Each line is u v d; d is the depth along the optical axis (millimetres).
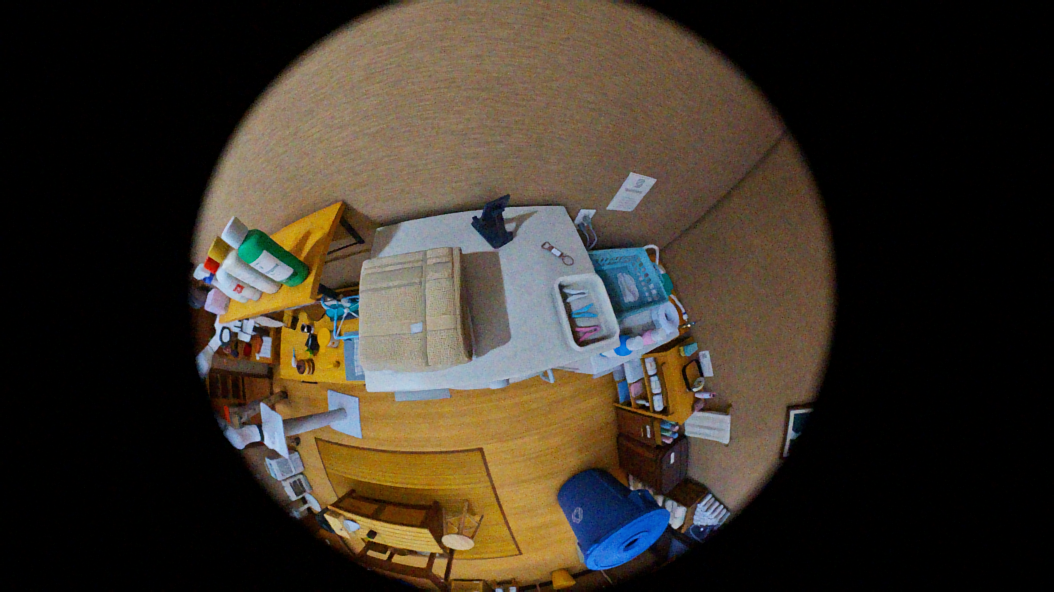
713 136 236
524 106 251
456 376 332
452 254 312
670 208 636
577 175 455
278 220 250
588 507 640
